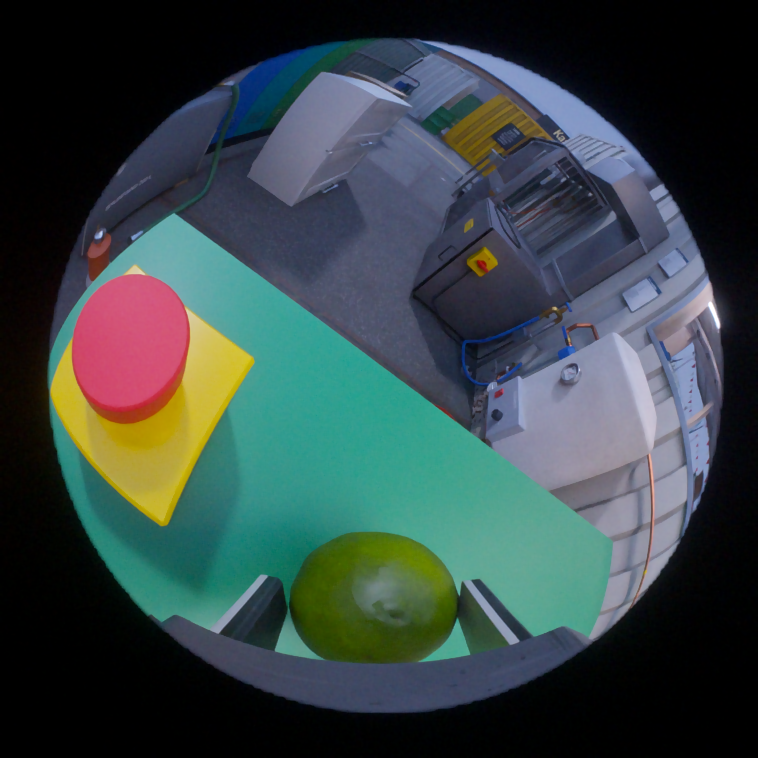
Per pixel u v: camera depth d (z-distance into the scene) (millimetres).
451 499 209
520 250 1418
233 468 129
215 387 89
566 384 701
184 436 76
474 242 1337
